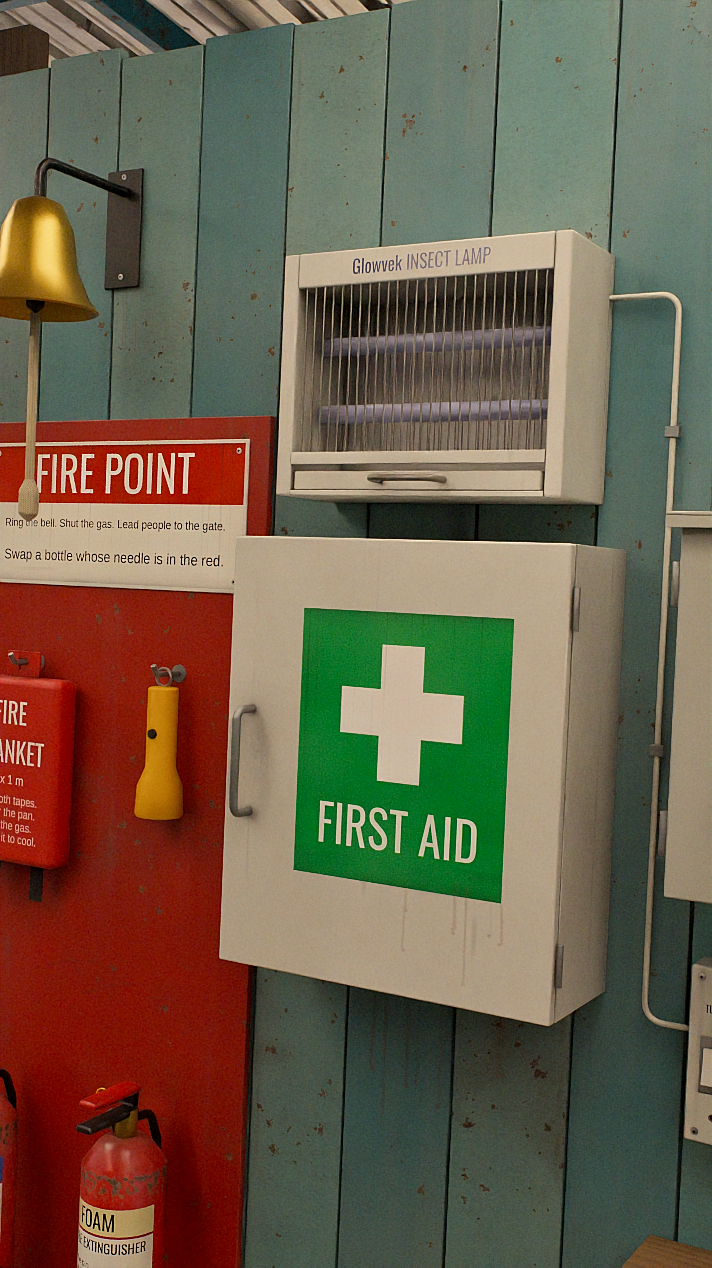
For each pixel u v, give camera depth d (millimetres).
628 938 1604
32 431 1813
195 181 1897
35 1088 2034
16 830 1976
